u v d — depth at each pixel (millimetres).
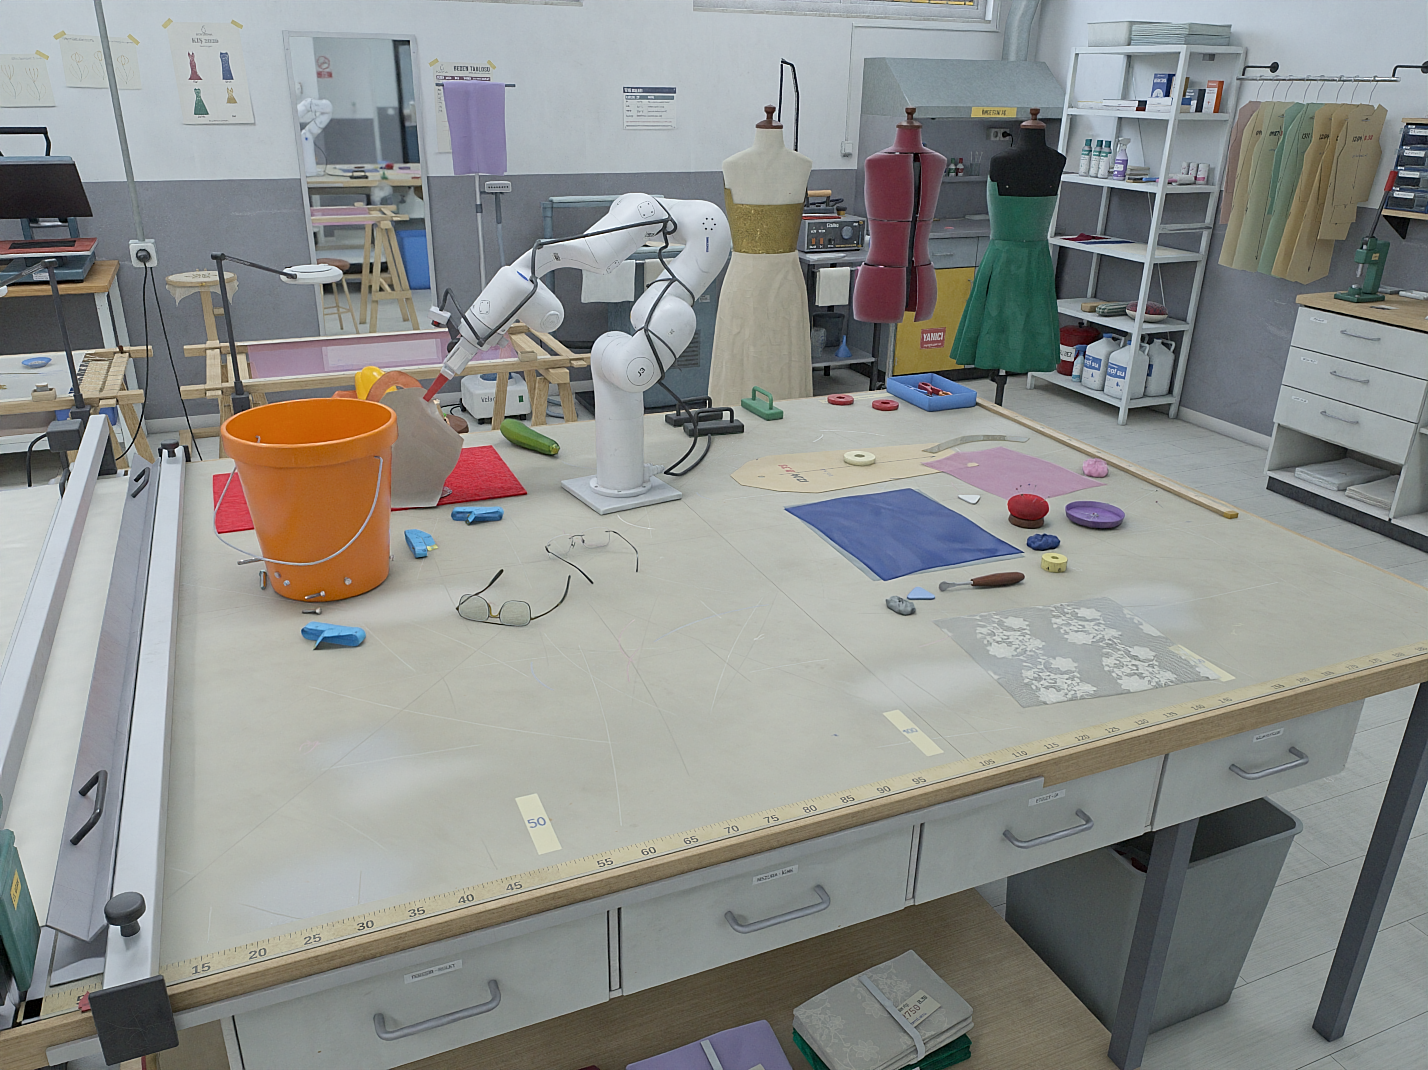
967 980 1997
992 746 1389
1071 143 6414
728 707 1465
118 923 997
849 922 1368
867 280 4241
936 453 2474
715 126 5974
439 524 2041
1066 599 1788
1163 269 5910
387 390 2233
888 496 2216
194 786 1284
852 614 1726
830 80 6138
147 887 1076
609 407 2096
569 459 2398
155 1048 992
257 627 1653
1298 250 4795
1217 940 2033
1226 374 5625
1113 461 2416
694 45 5769
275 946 1052
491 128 5246
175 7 4815
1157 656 1613
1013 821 1423
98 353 3605
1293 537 2051
